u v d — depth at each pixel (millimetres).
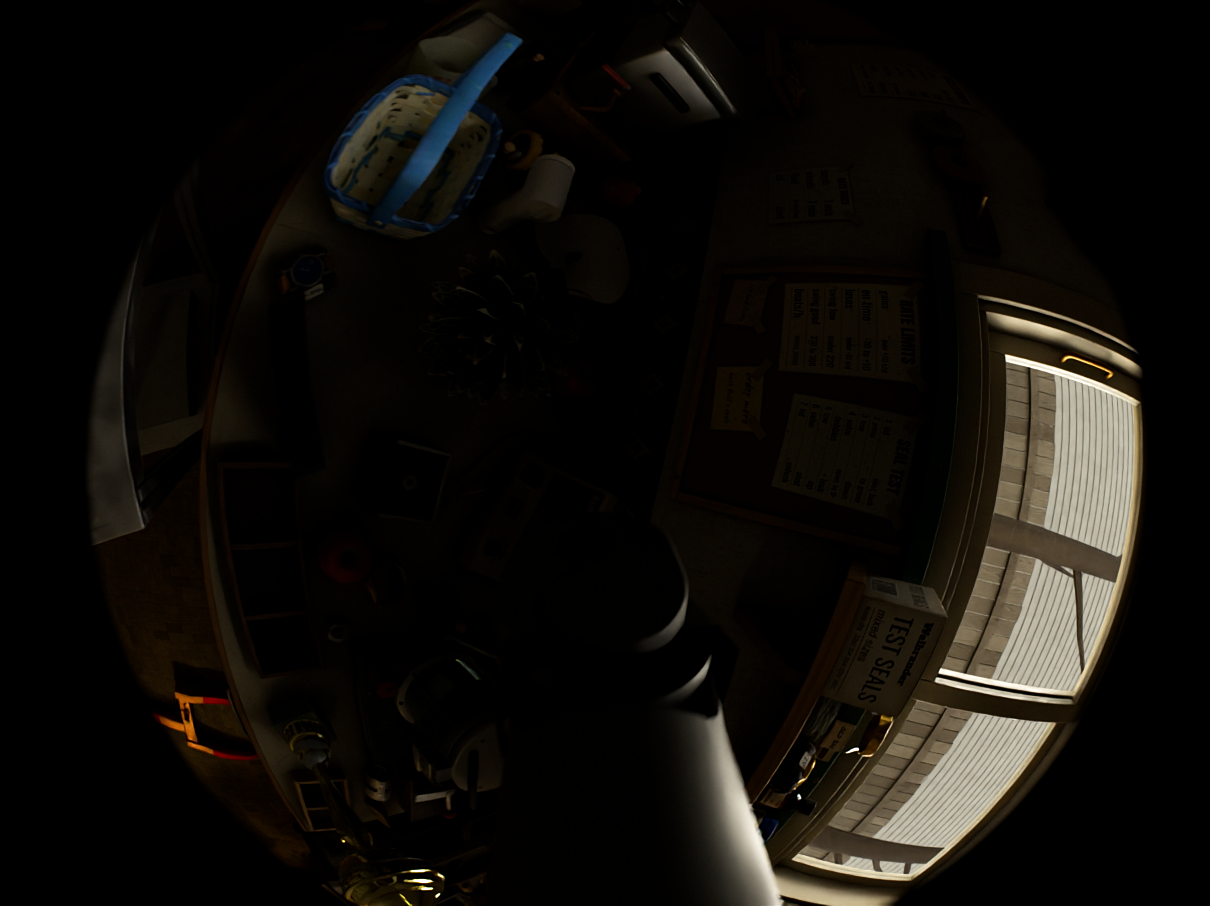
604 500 553
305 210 242
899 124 335
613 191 515
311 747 257
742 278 529
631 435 642
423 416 433
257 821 493
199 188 161
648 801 52
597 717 75
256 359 256
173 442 496
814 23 311
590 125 398
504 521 517
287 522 309
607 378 689
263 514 284
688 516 562
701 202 597
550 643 89
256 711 257
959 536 319
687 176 622
